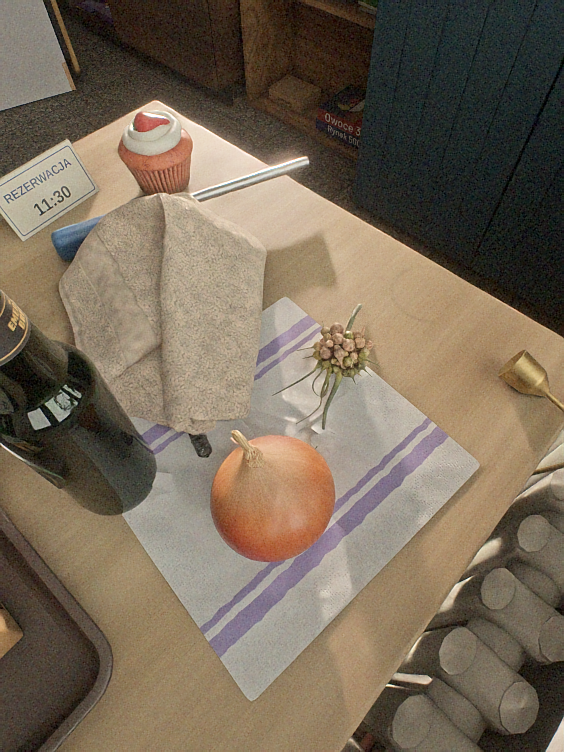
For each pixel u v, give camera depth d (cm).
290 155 176.9
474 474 34.6
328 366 37.0
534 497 44.0
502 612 36.6
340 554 31.7
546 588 38.1
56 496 34.2
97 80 206.7
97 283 40.1
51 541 32.5
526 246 123.6
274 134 184.0
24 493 34.3
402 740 32.4
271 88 188.8
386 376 39.0
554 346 40.4
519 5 91.8
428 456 35.3
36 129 188.0
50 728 26.5
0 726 26.9
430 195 134.4
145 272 39.2
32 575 30.7
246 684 28.0
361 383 38.5
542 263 123.5
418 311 42.5
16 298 44.0
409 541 32.2
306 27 182.8
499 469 34.7
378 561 31.4
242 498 27.0
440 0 100.9
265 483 26.9
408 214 144.4
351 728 26.9
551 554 38.7
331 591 30.6
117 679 28.3
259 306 40.1
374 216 158.8
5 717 27.1
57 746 25.1
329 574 31.1
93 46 222.7
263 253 43.1
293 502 26.6
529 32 93.5
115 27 202.4
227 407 34.2
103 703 27.7
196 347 35.2
